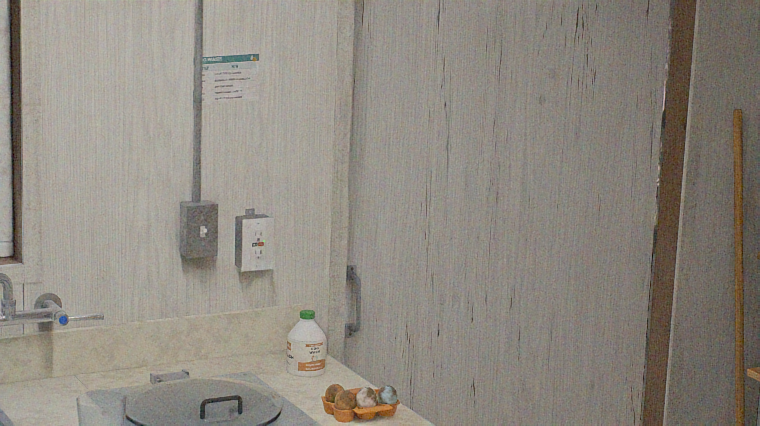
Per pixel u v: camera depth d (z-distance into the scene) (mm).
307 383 3652
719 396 4539
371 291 4085
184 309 3755
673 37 4319
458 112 4087
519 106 4164
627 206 4384
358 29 3914
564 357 4397
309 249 3867
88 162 3577
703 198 4364
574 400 4443
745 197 4428
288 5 3710
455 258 4175
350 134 3843
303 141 3800
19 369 3588
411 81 4009
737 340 4392
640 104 4331
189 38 3621
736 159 4343
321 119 3808
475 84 4092
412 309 4150
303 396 3571
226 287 3791
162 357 3735
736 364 4401
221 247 3764
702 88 4276
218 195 3733
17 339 3571
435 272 4157
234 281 3797
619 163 4342
